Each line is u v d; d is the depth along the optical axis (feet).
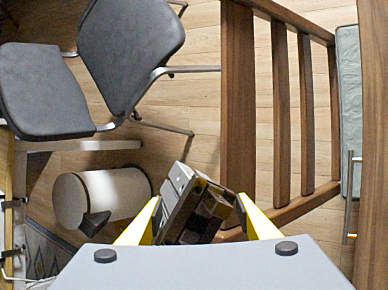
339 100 2.413
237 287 0.182
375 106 1.292
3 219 3.215
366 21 1.397
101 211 4.143
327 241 3.240
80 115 3.543
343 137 2.163
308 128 1.935
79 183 4.104
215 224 0.554
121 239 0.387
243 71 1.526
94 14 4.270
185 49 5.244
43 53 4.087
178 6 5.548
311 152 1.923
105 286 0.186
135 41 3.712
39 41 8.533
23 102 3.282
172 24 3.532
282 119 1.718
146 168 5.199
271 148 3.996
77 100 3.773
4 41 10.309
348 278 2.946
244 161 1.421
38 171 7.307
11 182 3.380
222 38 1.490
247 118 1.489
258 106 4.247
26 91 3.453
